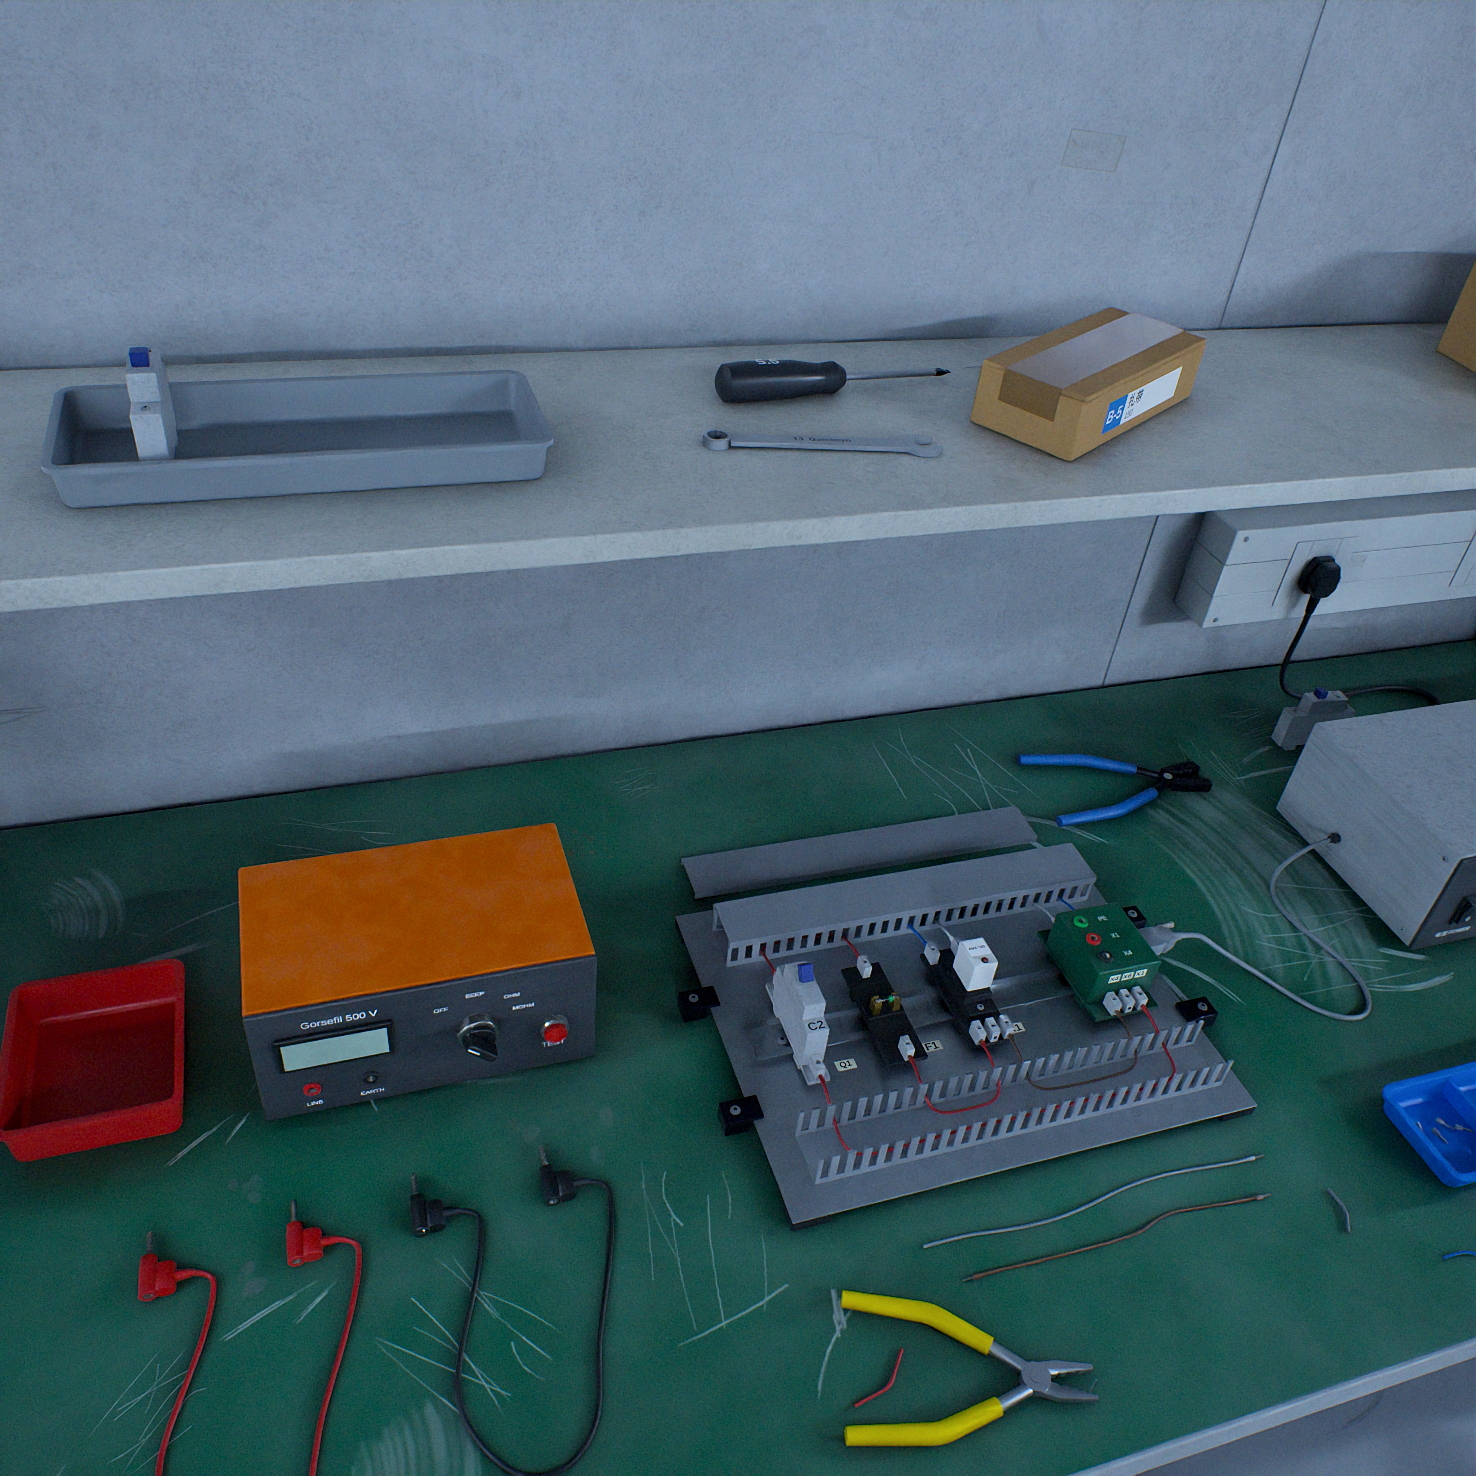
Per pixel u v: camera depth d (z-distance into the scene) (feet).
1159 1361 2.748
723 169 3.215
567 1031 3.088
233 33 2.719
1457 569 4.791
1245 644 4.956
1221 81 3.489
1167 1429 2.635
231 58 2.745
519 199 3.107
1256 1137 3.234
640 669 4.107
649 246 3.277
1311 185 3.780
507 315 3.271
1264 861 4.083
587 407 3.061
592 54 2.960
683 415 3.074
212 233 2.942
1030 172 3.478
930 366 3.472
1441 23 3.588
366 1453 2.461
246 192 2.912
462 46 2.867
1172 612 4.718
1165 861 4.040
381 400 2.880
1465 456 3.313
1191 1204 3.062
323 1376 2.567
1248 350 3.806
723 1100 3.176
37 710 3.538
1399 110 3.717
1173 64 3.416
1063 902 3.738
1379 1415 5.529
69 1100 3.003
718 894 3.740
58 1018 3.176
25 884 3.531
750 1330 2.721
